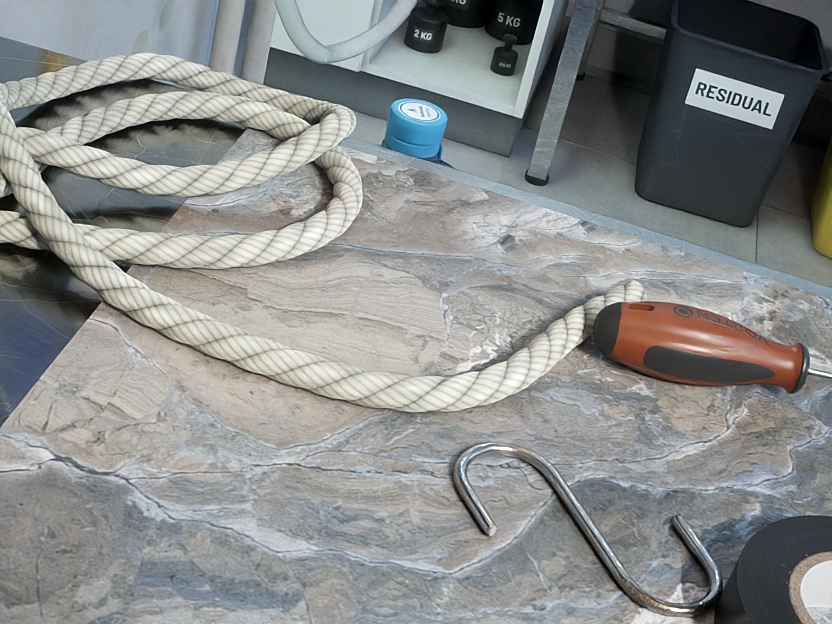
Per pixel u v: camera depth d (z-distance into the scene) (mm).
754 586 372
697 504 429
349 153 571
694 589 396
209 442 405
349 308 478
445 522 398
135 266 471
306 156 527
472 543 393
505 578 384
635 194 2527
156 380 423
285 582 365
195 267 479
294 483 398
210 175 508
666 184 2485
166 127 560
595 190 2505
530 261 530
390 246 517
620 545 405
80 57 887
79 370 419
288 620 354
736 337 470
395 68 2468
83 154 492
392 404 430
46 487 374
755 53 2302
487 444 425
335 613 359
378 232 524
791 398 490
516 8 2641
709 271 555
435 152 1472
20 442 386
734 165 2436
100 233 464
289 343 454
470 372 444
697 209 2501
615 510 418
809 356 476
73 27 858
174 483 387
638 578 395
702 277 549
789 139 2397
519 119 2494
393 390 429
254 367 431
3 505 364
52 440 390
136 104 548
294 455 408
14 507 364
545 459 425
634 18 2826
